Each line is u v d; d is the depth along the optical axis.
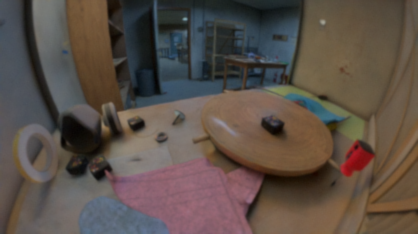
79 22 0.647
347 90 0.453
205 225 0.127
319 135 0.238
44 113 0.247
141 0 2.319
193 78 4.001
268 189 0.188
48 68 0.455
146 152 0.258
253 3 3.189
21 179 0.112
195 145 0.286
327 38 0.476
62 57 0.597
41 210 0.094
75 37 0.686
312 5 0.471
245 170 0.214
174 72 4.895
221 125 0.276
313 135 0.239
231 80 3.960
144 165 0.228
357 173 0.173
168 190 0.181
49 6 0.343
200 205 0.152
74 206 0.128
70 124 0.232
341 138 0.287
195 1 2.848
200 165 0.227
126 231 0.116
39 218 0.081
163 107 0.444
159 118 0.381
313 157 0.185
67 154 0.220
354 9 0.282
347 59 0.414
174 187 0.185
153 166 0.228
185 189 0.177
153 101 2.506
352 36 0.351
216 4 3.098
